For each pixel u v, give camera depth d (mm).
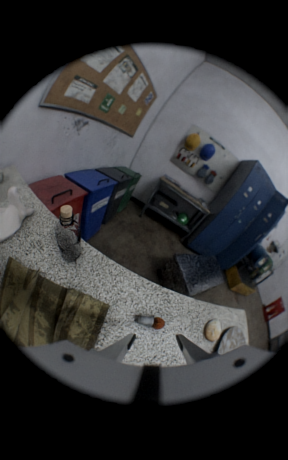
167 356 82
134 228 1442
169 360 75
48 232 145
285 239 1271
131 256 1083
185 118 1023
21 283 57
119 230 1273
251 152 936
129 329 107
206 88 543
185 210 1819
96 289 134
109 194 842
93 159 789
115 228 1262
